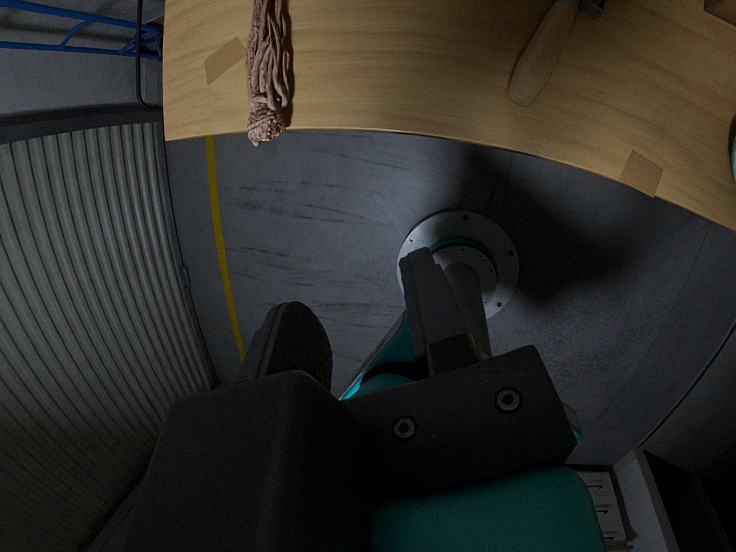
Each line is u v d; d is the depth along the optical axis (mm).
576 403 1375
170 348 1662
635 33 127
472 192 1050
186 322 1795
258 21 194
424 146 1016
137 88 657
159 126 1201
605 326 1121
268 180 1253
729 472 1248
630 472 1350
